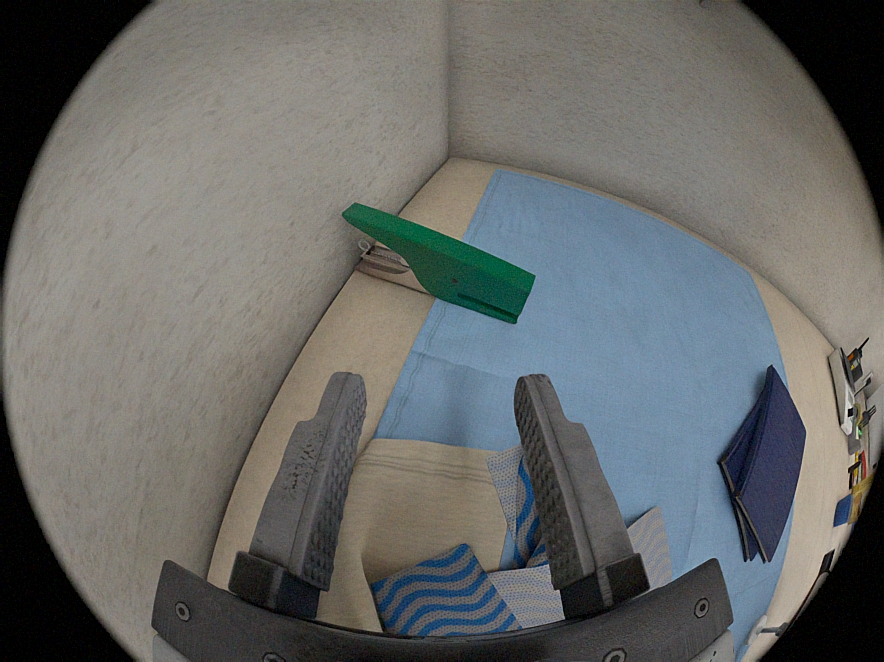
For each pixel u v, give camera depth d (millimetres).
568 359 199
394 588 107
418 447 162
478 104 314
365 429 173
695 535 112
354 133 181
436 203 314
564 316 221
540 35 191
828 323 183
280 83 93
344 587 95
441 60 245
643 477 147
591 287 240
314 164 158
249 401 162
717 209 271
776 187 156
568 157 340
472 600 108
